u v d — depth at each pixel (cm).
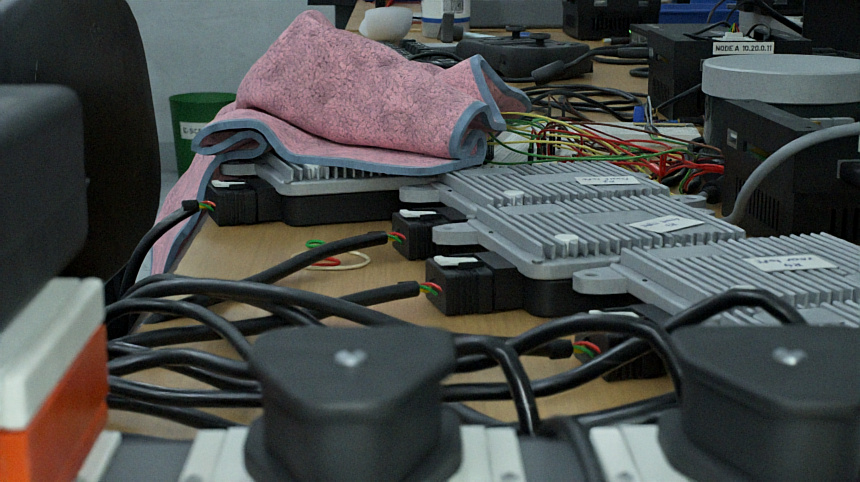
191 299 57.3
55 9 113.4
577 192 67.2
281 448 23.8
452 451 24.6
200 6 479.2
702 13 190.7
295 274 63.5
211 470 25.2
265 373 23.7
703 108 106.2
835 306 48.1
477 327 55.6
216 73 484.8
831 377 23.4
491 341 38.9
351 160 72.3
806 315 46.7
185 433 44.4
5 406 21.0
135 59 134.9
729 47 105.0
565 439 27.4
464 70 80.0
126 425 45.1
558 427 26.1
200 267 64.8
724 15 191.0
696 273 51.9
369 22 167.0
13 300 22.7
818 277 51.8
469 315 57.2
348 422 22.5
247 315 57.2
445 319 56.7
